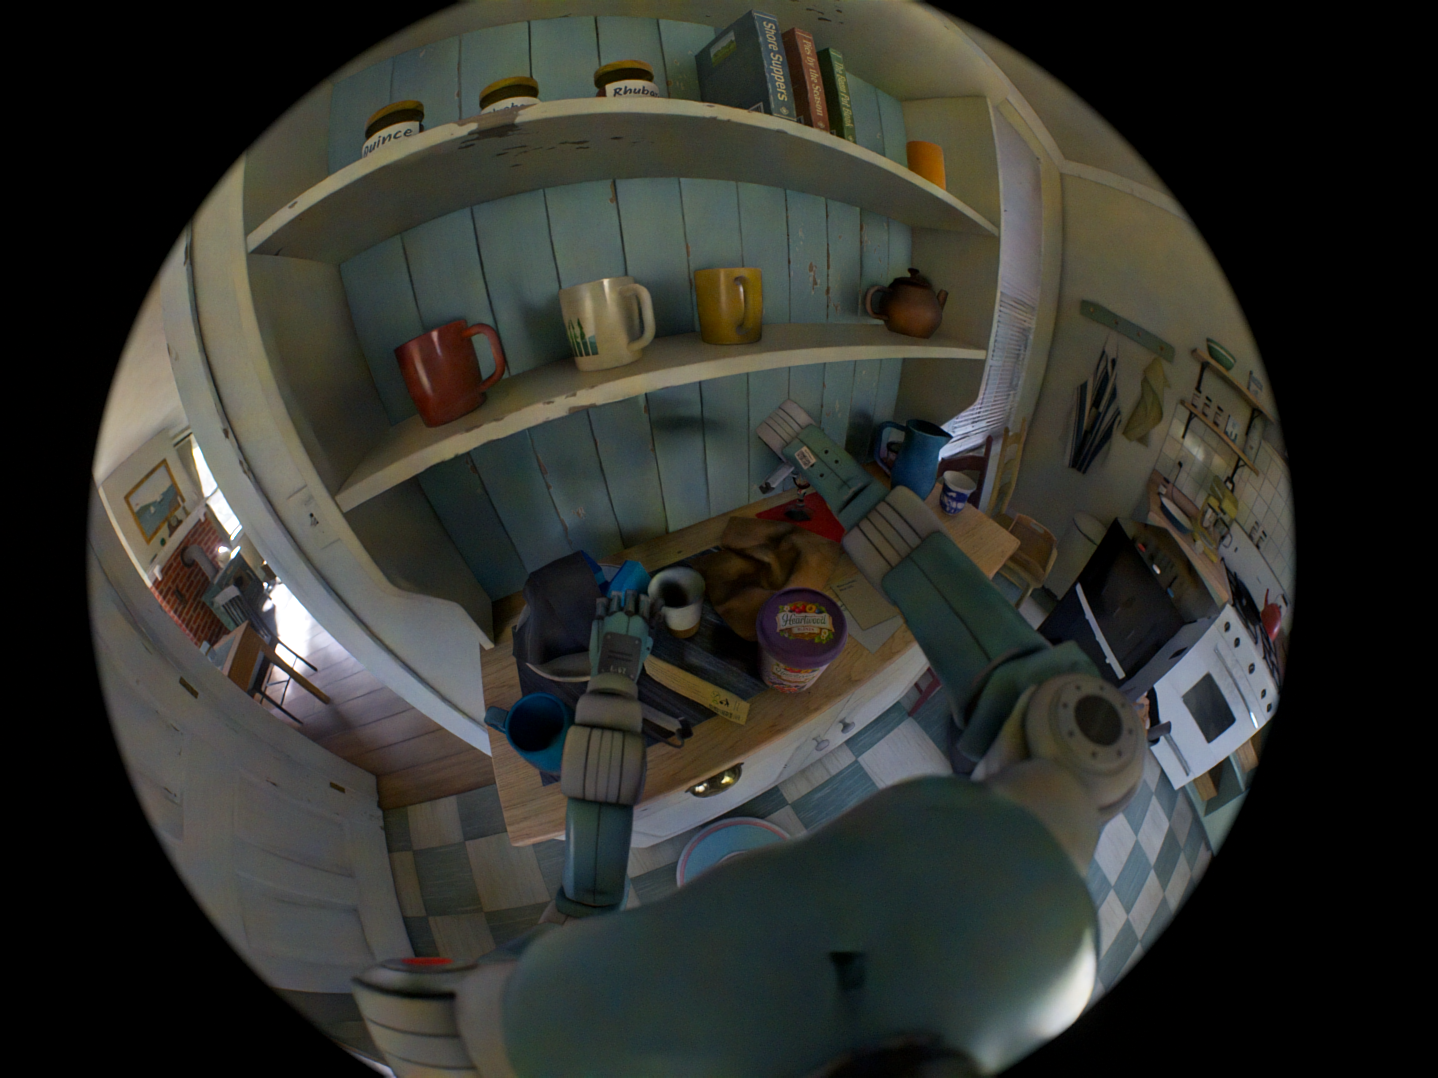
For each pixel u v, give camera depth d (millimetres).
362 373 287
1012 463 1158
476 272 303
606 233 341
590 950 54
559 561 503
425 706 700
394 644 582
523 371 421
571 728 233
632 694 274
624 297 287
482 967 56
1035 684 110
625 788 209
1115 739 57
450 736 1244
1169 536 326
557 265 346
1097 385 899
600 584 535
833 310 553
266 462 269
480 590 586
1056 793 58
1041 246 556
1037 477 1529
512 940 120
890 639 493
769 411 647
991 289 402
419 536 397
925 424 649
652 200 328
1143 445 742
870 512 279
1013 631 137
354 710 1292
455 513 494
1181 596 219
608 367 329
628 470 598
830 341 392
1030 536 1187
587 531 636
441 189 162
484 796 1057
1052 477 1422
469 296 320
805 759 872
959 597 177
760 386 603
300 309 140
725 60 122
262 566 2191
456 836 912
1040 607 1389
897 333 506
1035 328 917
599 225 329
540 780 383
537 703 381
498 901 741
